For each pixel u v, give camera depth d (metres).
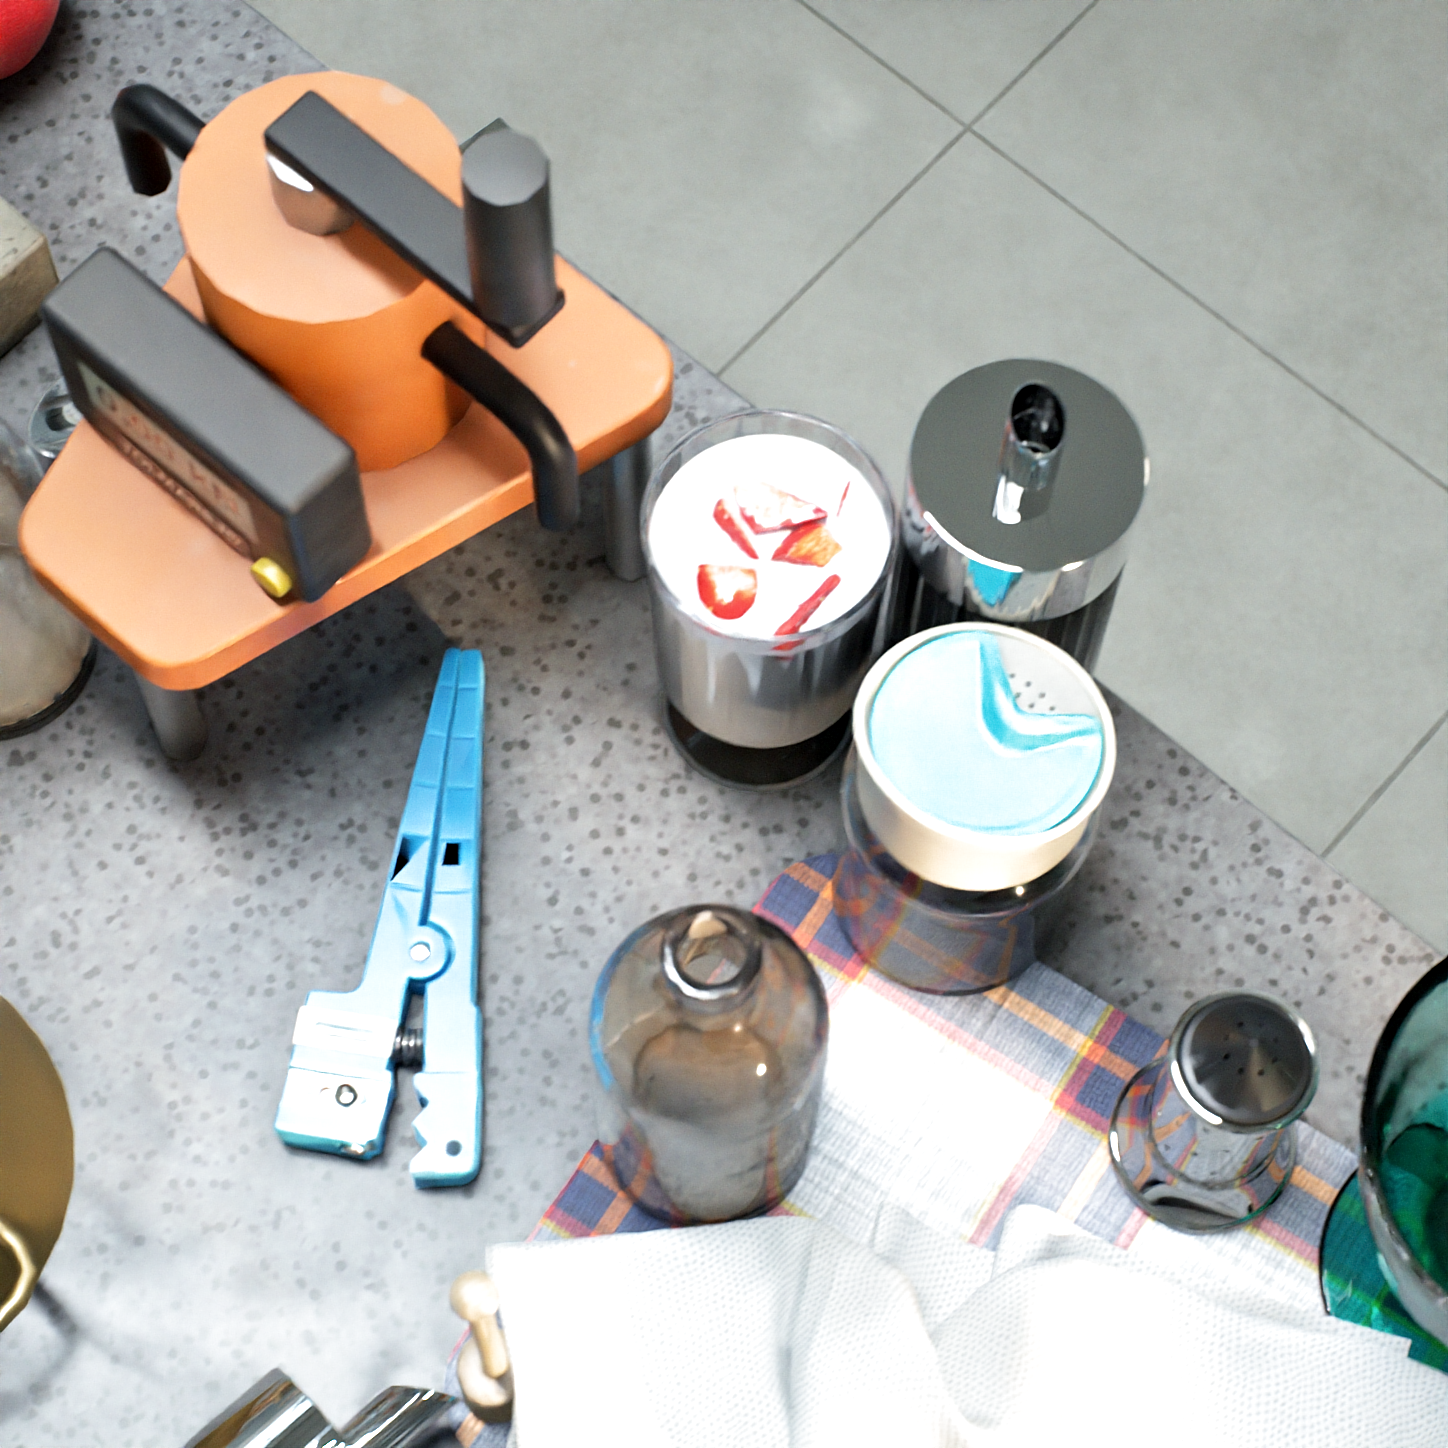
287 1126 0.941
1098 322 2.030
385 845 0.990
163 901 0.982
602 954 0.979
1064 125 2.081
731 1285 0.931
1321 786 1.919
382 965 0.959
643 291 2.031
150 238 1.065
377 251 0.836
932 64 2.096
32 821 0.991
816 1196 0.951
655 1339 0.921
